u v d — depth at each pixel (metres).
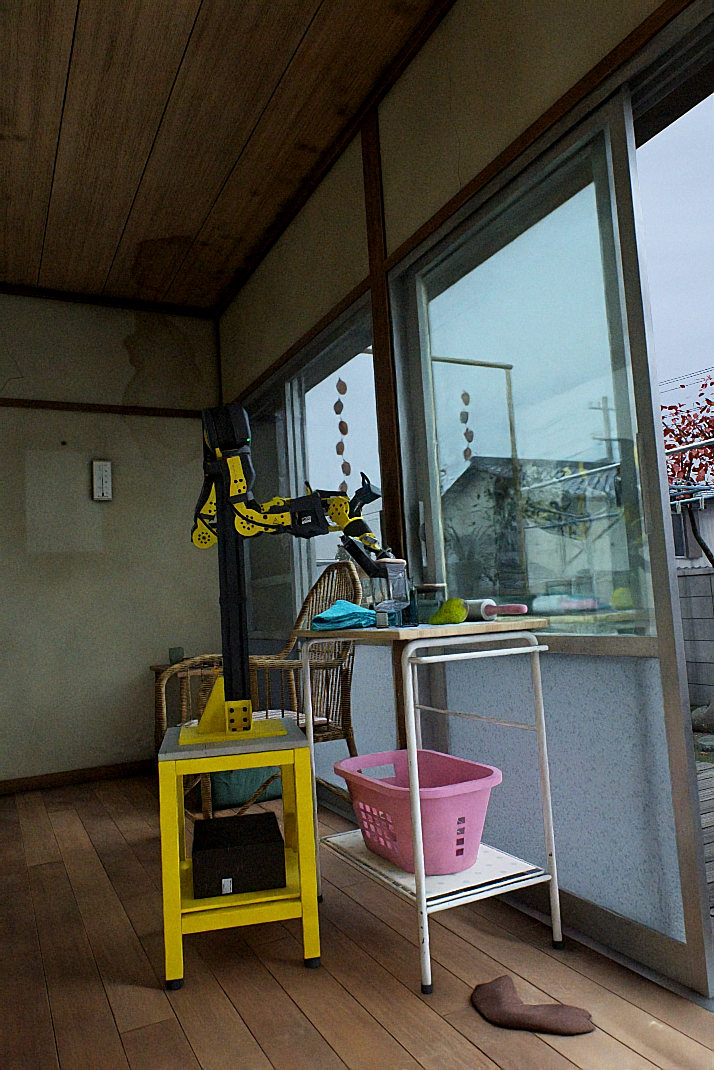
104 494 3.682
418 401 2.222
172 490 3.860
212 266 3.529
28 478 3.557
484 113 1.896
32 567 3.523
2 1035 1.379
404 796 1.571
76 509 3.639
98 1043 1.334
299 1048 1.283
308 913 1.574
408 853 1.627
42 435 3.605
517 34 1.776
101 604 3.644
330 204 2.739
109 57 2.180
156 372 3.888
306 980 1.516
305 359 3.000
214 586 3.906
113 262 3.431
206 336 4.032
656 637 1.445
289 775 1.916
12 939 1.799
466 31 1.961
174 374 3.930
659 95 1.548
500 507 1.890
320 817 2.687
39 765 3.447
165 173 2.767
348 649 2.362
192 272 3.579
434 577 2.156
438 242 2.115
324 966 1.570
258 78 2.303
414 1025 1.331
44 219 3.032
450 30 2.028
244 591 1.764
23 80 2.252
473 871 1.627
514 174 1.791
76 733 3.532
